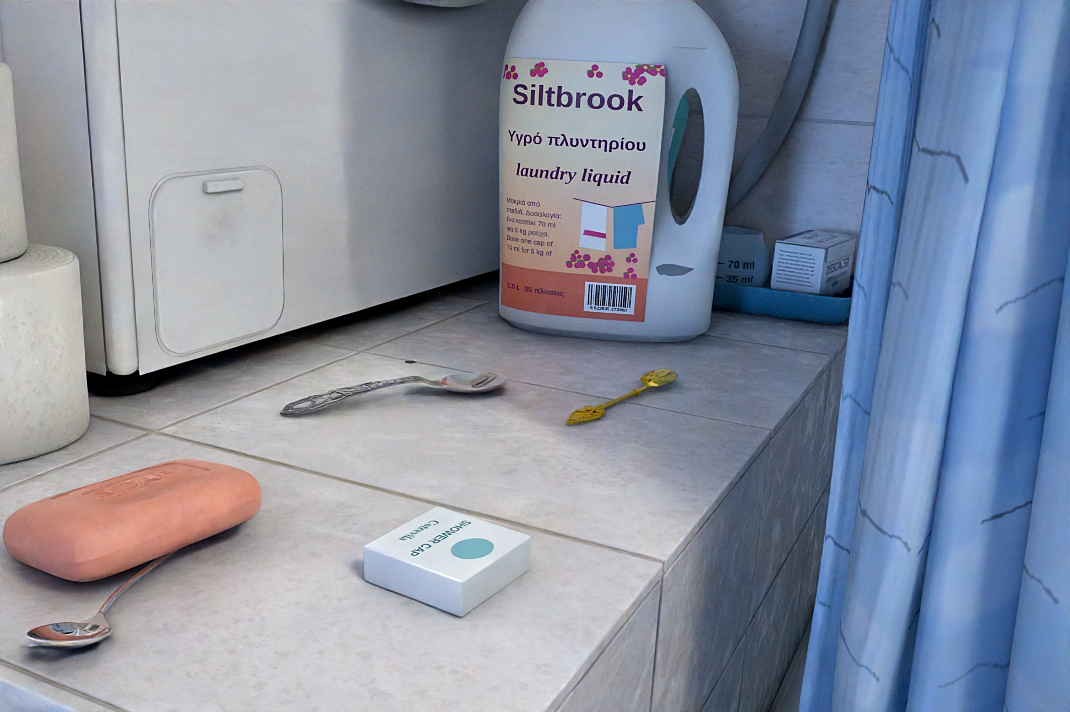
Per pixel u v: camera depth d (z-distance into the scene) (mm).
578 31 750
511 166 793
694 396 684
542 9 761
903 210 409
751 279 941
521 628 395
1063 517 371
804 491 787
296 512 484
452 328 825
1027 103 344
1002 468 394
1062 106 353
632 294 792
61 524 395
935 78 378
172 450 550
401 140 794
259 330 688
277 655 370
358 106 742
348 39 719
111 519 399
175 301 619
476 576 403
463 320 851
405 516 486
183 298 624
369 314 856
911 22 400
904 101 409
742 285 912
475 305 905
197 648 371
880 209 420
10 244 524
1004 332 372
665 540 473
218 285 648
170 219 605
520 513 494
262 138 662
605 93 754
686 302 799
